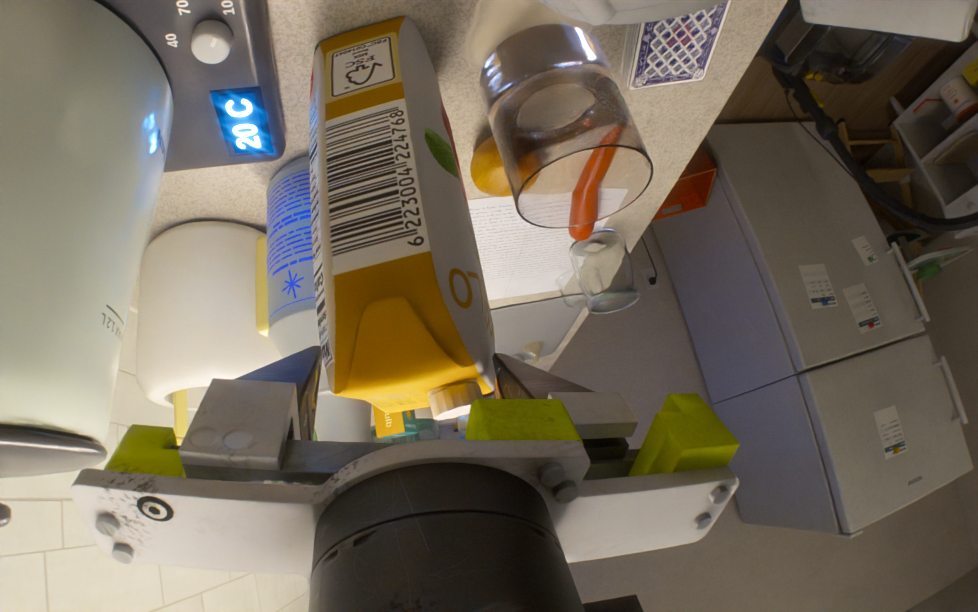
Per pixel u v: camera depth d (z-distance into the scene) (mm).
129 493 79
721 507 116
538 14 233
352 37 212
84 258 135
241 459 91
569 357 2118
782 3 235
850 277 1478
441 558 68
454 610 60
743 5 237
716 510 117
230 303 324
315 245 183
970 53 1230
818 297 1446
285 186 292
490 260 527
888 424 1288
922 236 1809
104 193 145
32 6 120
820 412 1308
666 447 114
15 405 104
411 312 157
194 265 320
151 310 310
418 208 169
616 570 1797
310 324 261
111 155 148
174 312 306
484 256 515
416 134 181
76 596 276
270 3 193
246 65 203
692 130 357
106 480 79
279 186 296
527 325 773
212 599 465
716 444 110
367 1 207
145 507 81
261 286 343
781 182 1613
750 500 1751
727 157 1642
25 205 114
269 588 617
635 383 2079
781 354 1475
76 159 132
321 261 175
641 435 1998
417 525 74
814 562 1777
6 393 102
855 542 1798
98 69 141
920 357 1372
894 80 1562
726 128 1696
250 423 99
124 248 160
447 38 240
